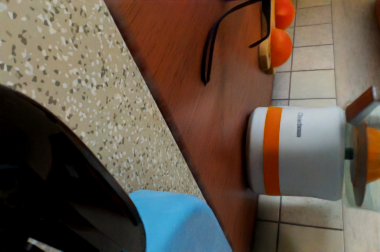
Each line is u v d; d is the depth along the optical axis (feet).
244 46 1.384
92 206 0.186
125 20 0.506
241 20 1.318
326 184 1.250
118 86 0.488
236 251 1.292
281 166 1.290
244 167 1.420
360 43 2.469
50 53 0.360
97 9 0.438
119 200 0.217
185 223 0.389
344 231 1.568
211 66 0.893
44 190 0.167
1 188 0.205
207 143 0.910
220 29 1.021
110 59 0.467
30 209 0.210
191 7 0.775
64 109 0.382
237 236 1.303
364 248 1.491
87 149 0.193
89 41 0.423
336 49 2.504
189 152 0.778
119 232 0.212
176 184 0.704
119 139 0.492
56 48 0.369
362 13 2.721
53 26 0.364
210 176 0.941
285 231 1.630
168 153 0.662
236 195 1.275
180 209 0.393
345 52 2.449
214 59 0.963
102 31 0.449
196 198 0.463
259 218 1.719
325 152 1.219
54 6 0.365
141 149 0.556
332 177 1.222
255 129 1.348
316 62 2.434
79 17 0.404
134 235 0.233
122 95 0.498
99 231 0.191
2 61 0.305
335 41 2.574
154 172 0.604
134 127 0.533
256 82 1.694
